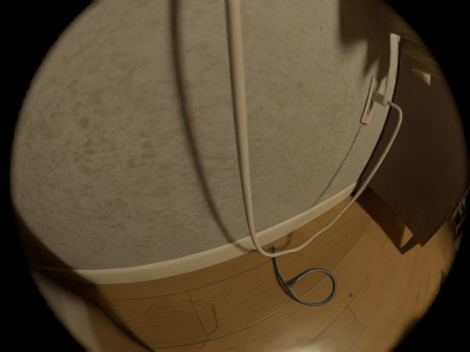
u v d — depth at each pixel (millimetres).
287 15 68
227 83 100
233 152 147
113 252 151
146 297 204
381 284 221
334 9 59
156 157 112
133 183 114
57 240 77
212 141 129
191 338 154
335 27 81
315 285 270
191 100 97
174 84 84
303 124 164
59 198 67
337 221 445
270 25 74
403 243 327
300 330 178
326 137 204
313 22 75
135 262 189
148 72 69
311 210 375
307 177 251
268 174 193
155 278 242
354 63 127
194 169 138
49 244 64
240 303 238
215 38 71
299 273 301
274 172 197
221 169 153
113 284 193
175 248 209
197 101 100
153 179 123
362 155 366
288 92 127
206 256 258
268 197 230
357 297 216
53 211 64
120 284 202
